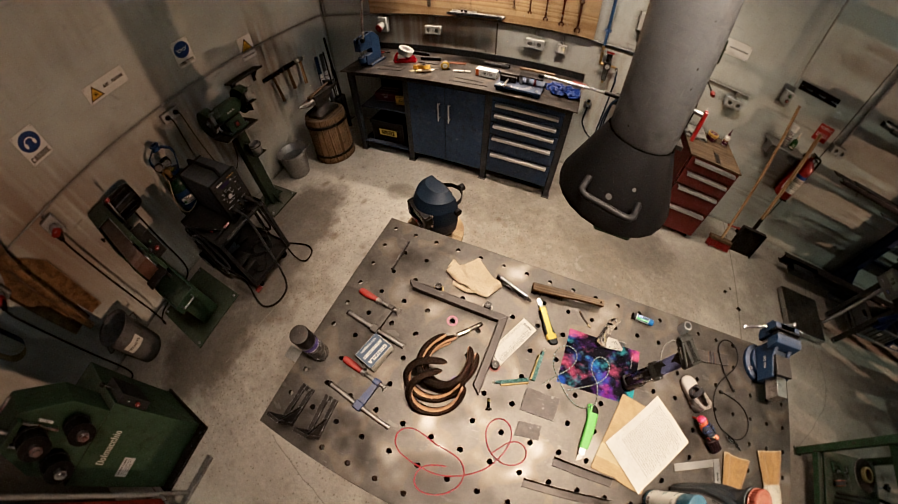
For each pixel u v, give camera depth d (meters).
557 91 1.974
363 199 2.682
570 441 0.819
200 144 2.038
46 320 1.142
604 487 0.715
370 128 3.381
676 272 2.095
